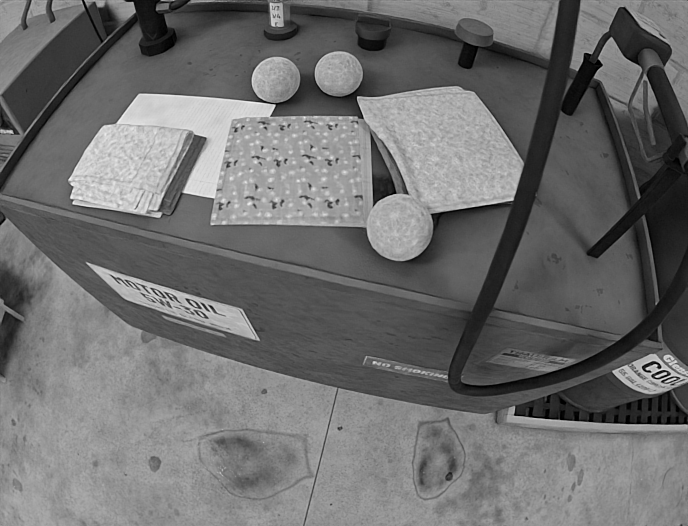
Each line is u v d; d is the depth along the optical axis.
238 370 1.228
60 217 0.499
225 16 0.792
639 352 0.464
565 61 0.275
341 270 0.500
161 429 1.114
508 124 0.647
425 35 0.772
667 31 0.552
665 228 0.616
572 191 0.586
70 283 1.322
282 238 0.517
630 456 1.093
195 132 0.601
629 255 0.536
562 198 0.577
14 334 1.195
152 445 1.085
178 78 0.672
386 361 0.738
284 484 1.069
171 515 0.981
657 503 0.978
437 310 0.471
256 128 0.604
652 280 0.490
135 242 0.510
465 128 0.598
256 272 0.498
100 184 0.515
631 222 0.434
